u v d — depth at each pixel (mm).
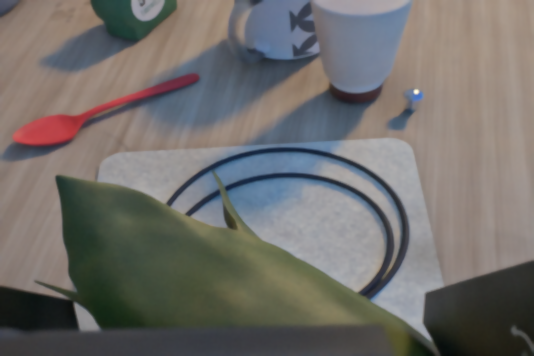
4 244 405
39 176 440
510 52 464
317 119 443
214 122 454
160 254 145
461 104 436
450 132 420
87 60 519
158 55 512
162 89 475
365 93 434
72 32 547
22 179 440
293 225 383
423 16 503
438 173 399
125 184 421
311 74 474
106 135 458
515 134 412
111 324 140
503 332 97
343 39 374
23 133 457
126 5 488
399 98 447
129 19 499
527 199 379
